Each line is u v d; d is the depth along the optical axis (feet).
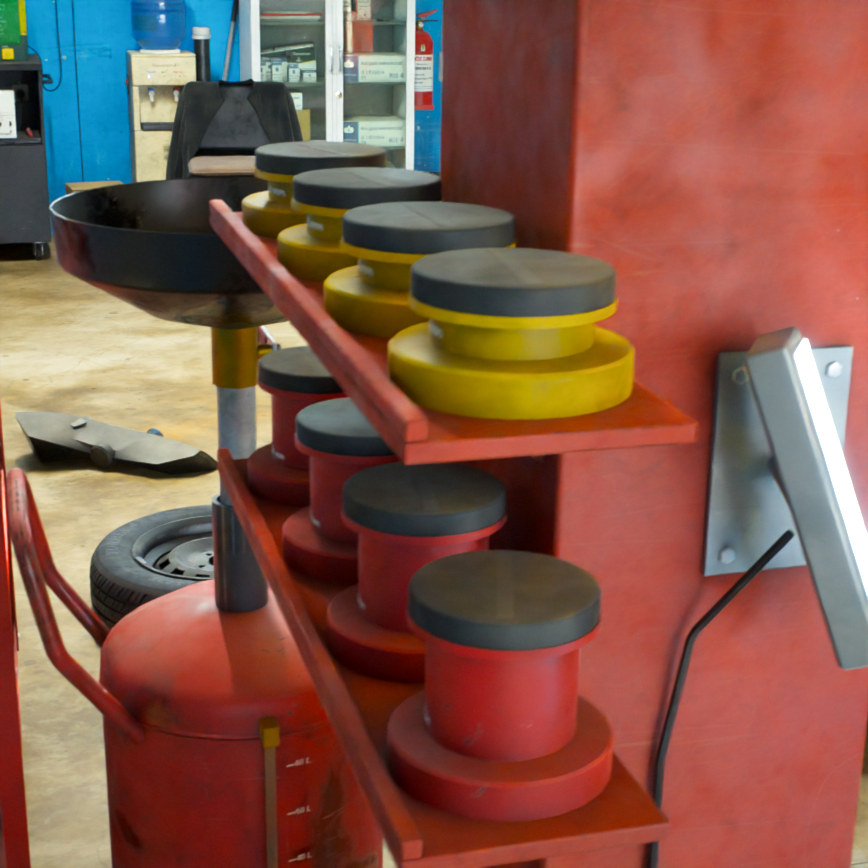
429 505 3.385
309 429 3.921
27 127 24.287
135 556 11.089
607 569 3.463
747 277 3.340
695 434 2.648
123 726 5.620
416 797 2.942
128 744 5.755
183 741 5.598
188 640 5.743
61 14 25.338
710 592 3.557
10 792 7.191
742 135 3.237
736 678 3.650
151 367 18.169
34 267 23.669
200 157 22.964
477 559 3.092
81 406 16.597
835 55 3.241
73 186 25.098
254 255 3.861
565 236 3.211
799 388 3.136
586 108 3.125
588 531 3.420
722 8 3.141
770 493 3.498
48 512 13.494
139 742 5.672
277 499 4.500
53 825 8.702
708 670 3.621
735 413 3.410
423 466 3.639
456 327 2.714
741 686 3.661
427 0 26.923
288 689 5.610
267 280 3.716
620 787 3.002
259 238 4.241
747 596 3.589
